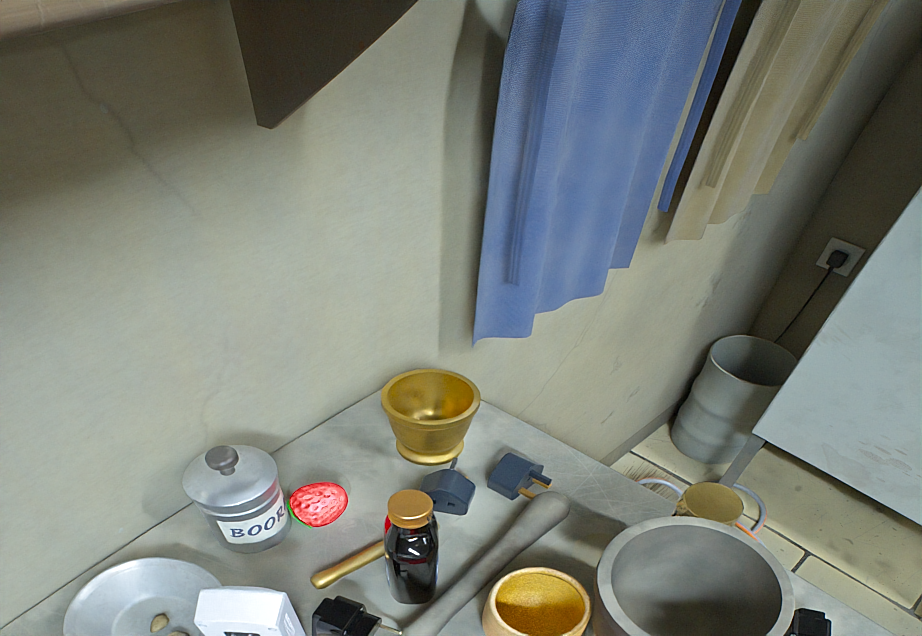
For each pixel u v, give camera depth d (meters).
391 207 0.548
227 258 0.475
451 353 0.805
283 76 0.355
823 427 1.277
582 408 1.284
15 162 0.328
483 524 0.647
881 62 1.054
